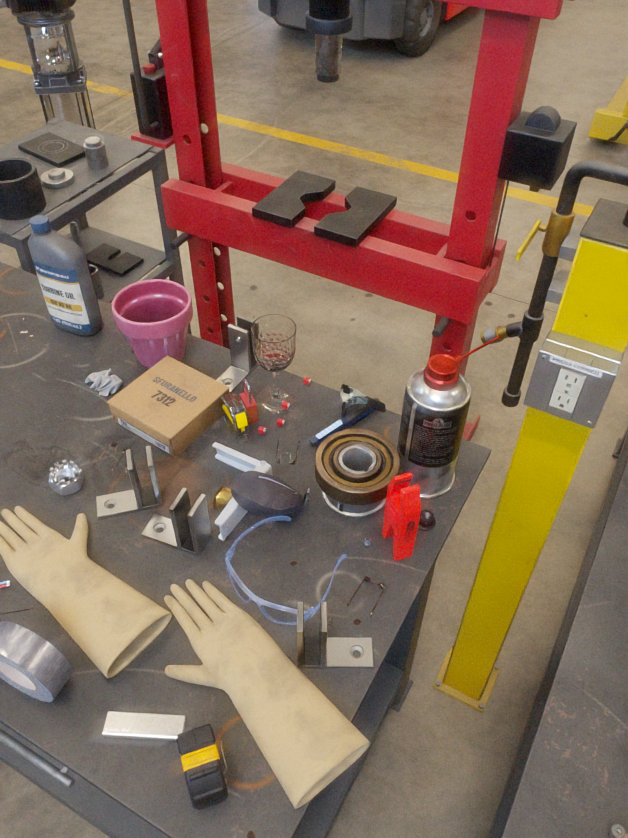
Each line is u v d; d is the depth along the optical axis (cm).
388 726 176.0
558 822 81.8
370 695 161.1
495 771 168.8
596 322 97.1
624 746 87.7
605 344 98.5
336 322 287.8
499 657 188.7
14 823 160.8
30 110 429.9
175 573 104.5
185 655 95.7
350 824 160.9
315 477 110.2
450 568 207.6
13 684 91.4
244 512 110.9
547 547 212.8
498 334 111.3
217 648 93.5
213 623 97.2
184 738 80.6
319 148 396.1
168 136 179.4
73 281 132.5
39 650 85.3
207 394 123.4
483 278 157.4
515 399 117.6
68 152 199.3
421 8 465.6
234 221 179.0
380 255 163.4
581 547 212.9
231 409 118.9
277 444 122.4
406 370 267.7
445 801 164.3
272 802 83.1
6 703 91.1
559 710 90.7
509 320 289.1
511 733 175.0
